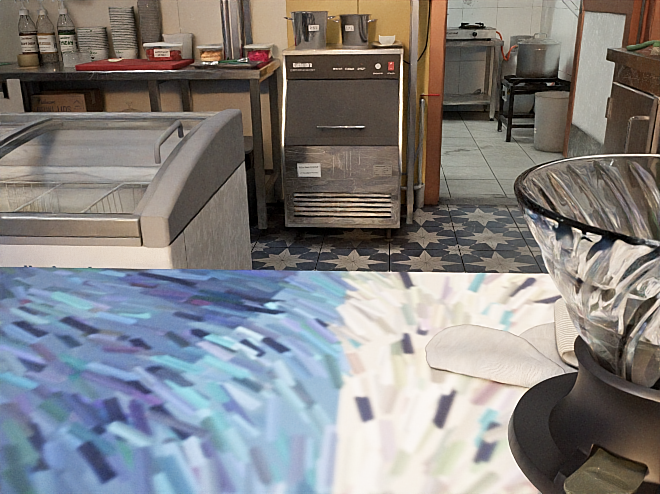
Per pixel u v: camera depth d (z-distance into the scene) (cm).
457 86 593.7
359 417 32.2
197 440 30.8
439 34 305.7
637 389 22.2
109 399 34.0
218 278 48.5
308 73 273.6
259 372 36.2
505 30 572.5
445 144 469.9
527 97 558.5
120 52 308.4
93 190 184.6
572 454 24.5
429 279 47.5
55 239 122.7
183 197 128.5
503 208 328.3
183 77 272.0
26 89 330.8
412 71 283.0
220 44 307.6
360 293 45.5
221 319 42.3
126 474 28.6
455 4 568.3
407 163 326.1
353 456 29.5
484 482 27.7
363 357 37.5
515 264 260.6
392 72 270.4
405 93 317.2
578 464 23.6
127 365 37.2
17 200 185.1
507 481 27.8
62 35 310.6
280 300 44.7
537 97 435.5
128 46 307.3
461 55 583.5
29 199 187.1
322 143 269.9
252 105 275.3
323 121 271.9
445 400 33.4
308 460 29.3
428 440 30.4
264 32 312.6
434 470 28.5
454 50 582.5
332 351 38.2
